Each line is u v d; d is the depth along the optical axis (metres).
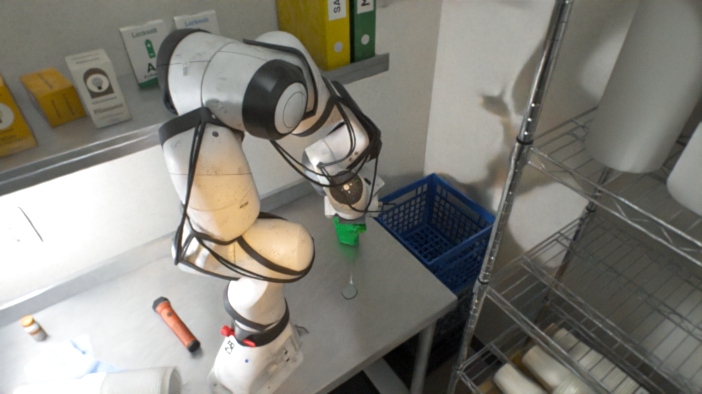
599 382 0.805
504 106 1.311
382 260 1.223
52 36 0.829
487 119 1.387
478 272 1.592
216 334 1.051
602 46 1.006
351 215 0.991
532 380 1.274
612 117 0.645
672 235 1.040
